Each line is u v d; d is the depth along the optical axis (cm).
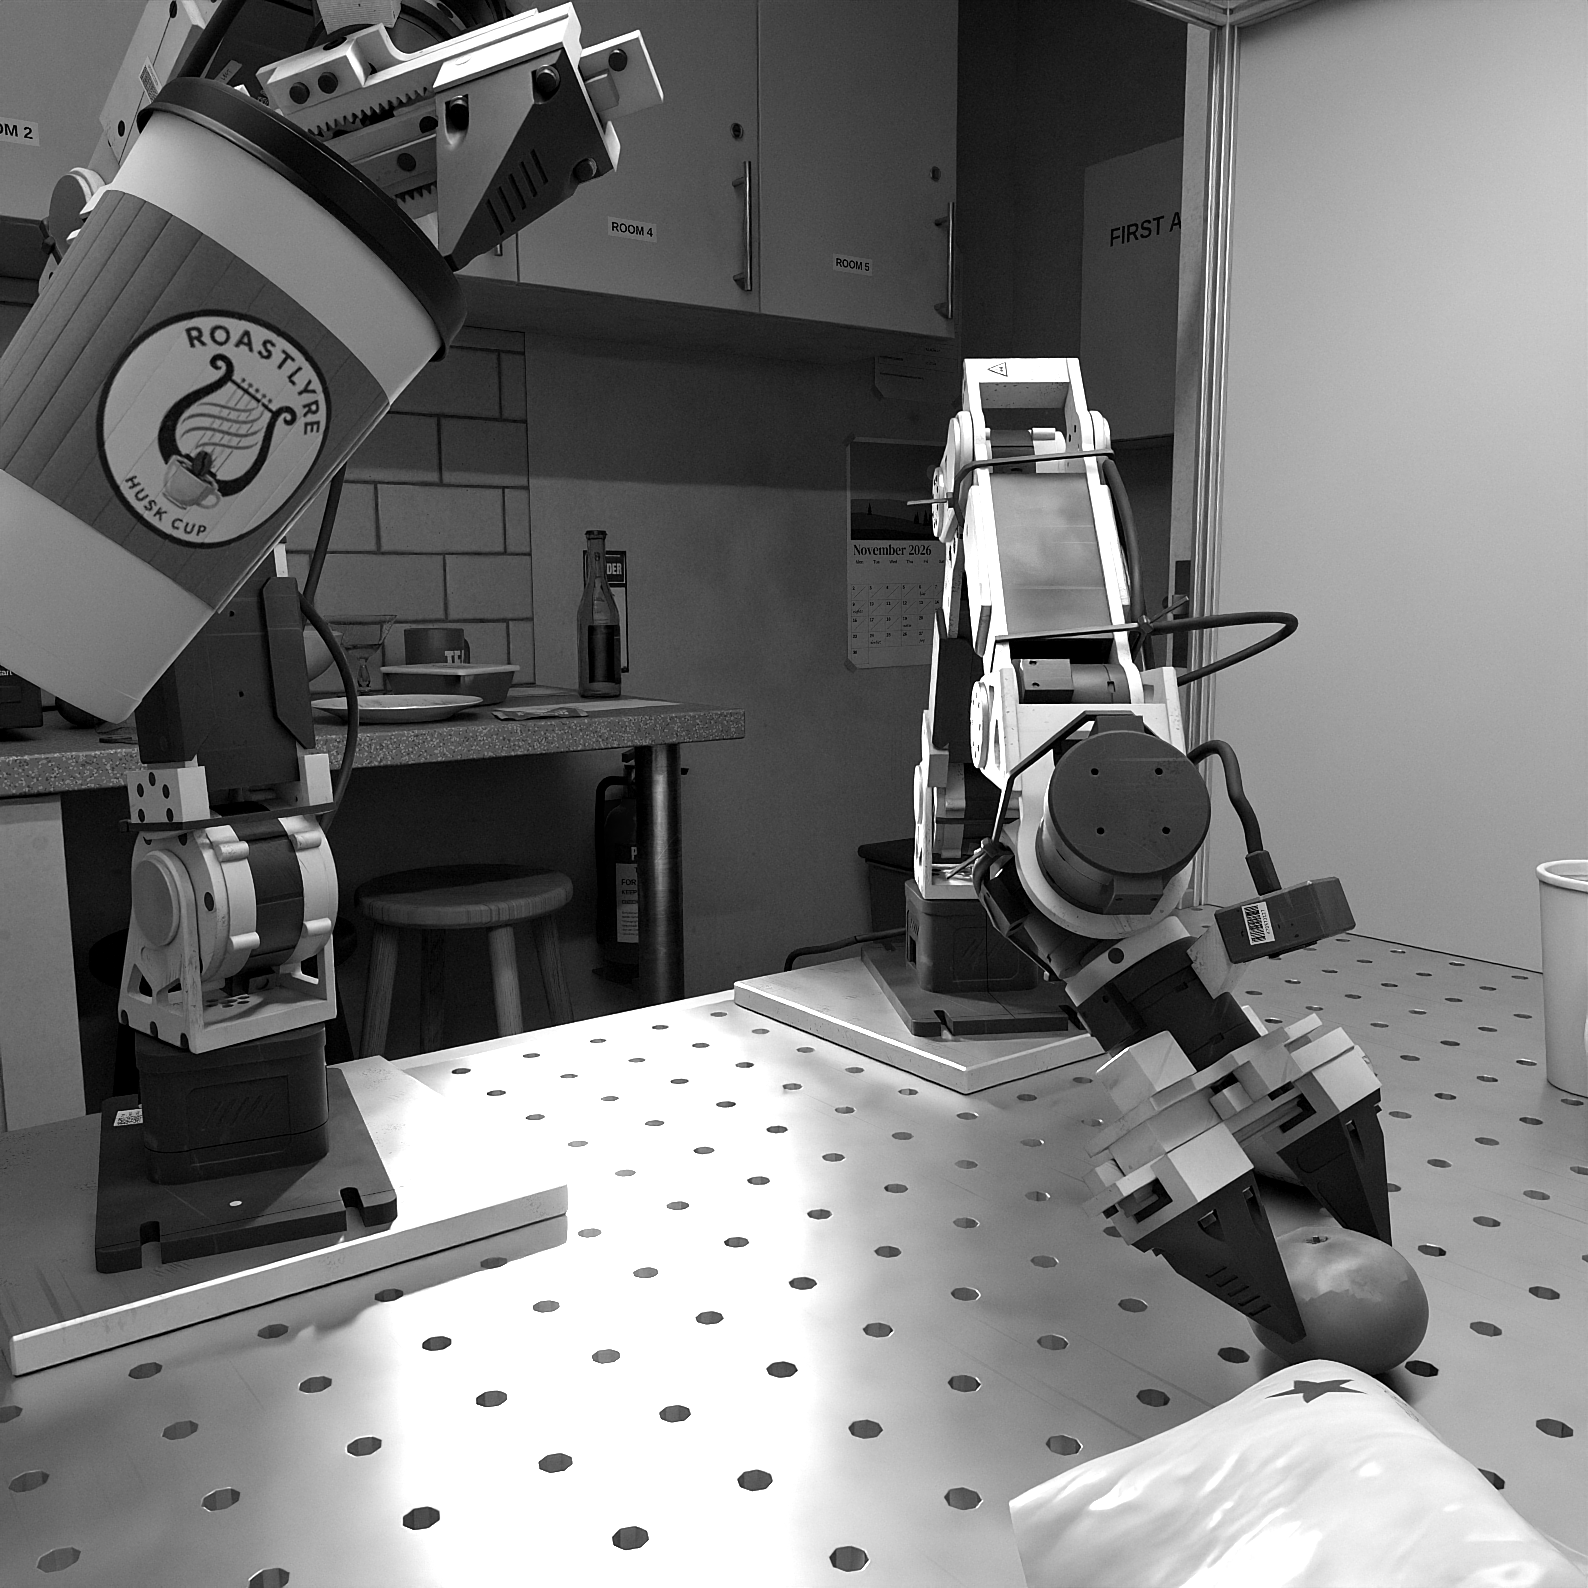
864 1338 59.7
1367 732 125.1
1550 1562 29.1
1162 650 257.6
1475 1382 56.2
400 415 211.6
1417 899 122.9
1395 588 121.8
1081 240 264.1
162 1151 68.5
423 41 48.0
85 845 193.7
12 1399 55.5
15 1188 70.9
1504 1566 29.1
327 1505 49.0
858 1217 71.2
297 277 35.1
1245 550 133.1
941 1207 72.3
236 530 36.7
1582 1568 42.7
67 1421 54.0
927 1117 84.5
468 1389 56.1
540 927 203.7
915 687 276.5
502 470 221.9
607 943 234.1
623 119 192.2
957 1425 53.5
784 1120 84.2
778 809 260.8
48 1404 55.2
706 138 199.9
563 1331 60.4
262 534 37.7
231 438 35.4
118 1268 62.1
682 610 244.0
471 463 218.8
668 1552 46.6
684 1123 83.8
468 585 220.7
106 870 195.6
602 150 44.0
